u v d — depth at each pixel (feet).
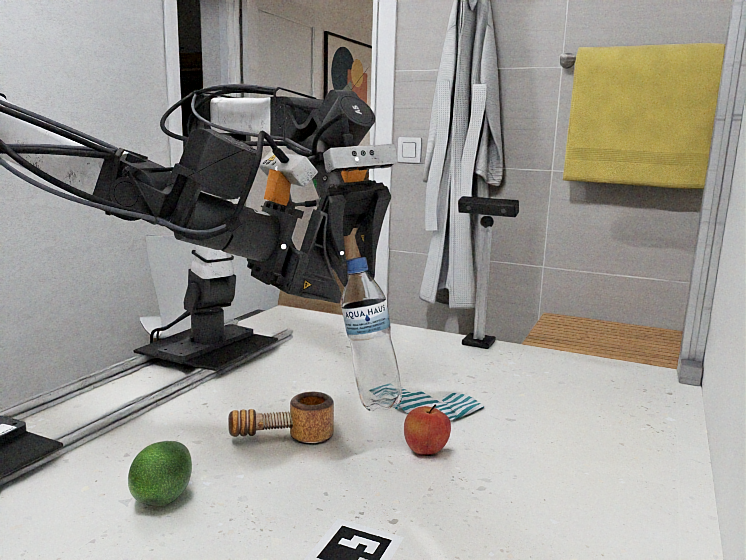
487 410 3.307
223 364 3.631
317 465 2.707
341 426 3.079
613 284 6.121
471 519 2.350
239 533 2.231
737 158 3.426
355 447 2.873
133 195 2.092
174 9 8.111
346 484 2.565
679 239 5.786
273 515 2.342
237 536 2.214
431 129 6.191
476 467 2.726
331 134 2.656
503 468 2.724
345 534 2.239
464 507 2.426
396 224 7.015
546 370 3.913
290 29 14.282
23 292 6.424
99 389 3.443
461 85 5.902
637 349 5.262
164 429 2.998
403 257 7.058
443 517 2.358
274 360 3.960
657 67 5.278
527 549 2.185
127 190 2.090
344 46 17.323
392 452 2.837
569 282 6.303
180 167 2.108
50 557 2.079
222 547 2.152
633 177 5.533
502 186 6.407
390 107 6.728
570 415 3.273
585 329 5.791
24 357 6.523
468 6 5.819
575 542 2.231
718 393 2.889
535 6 5.931
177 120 8.405
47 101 6.422
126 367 3.646
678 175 5.373
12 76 6.042
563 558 2.143
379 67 6.693
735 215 3.163
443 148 6.017
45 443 2.659
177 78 8.310
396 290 7.180
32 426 2.993
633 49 5.377
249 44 12.834
